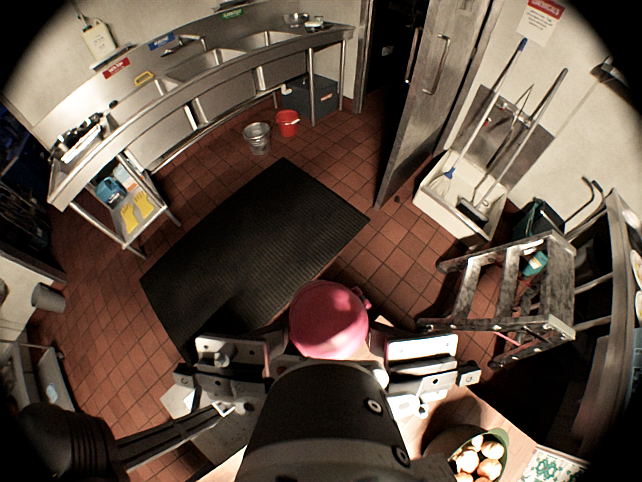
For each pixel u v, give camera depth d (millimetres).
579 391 645
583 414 323
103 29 534
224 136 1997
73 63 575
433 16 437
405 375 102
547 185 1078
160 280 1362
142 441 251
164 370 1107
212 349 114
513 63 713
